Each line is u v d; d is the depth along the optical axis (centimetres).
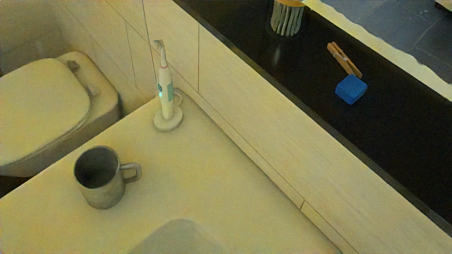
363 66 61.9
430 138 53.2
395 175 49.5
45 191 76.0
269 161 75.7
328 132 55.5
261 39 65.7
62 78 143.7
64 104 135.9
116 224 72.0
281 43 65.1
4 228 71.2
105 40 128.1
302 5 59.2
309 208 71.8
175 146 83.0
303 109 57.7
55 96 138.0
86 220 72.4
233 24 68.1
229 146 83.2
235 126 80.5
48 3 173.7
